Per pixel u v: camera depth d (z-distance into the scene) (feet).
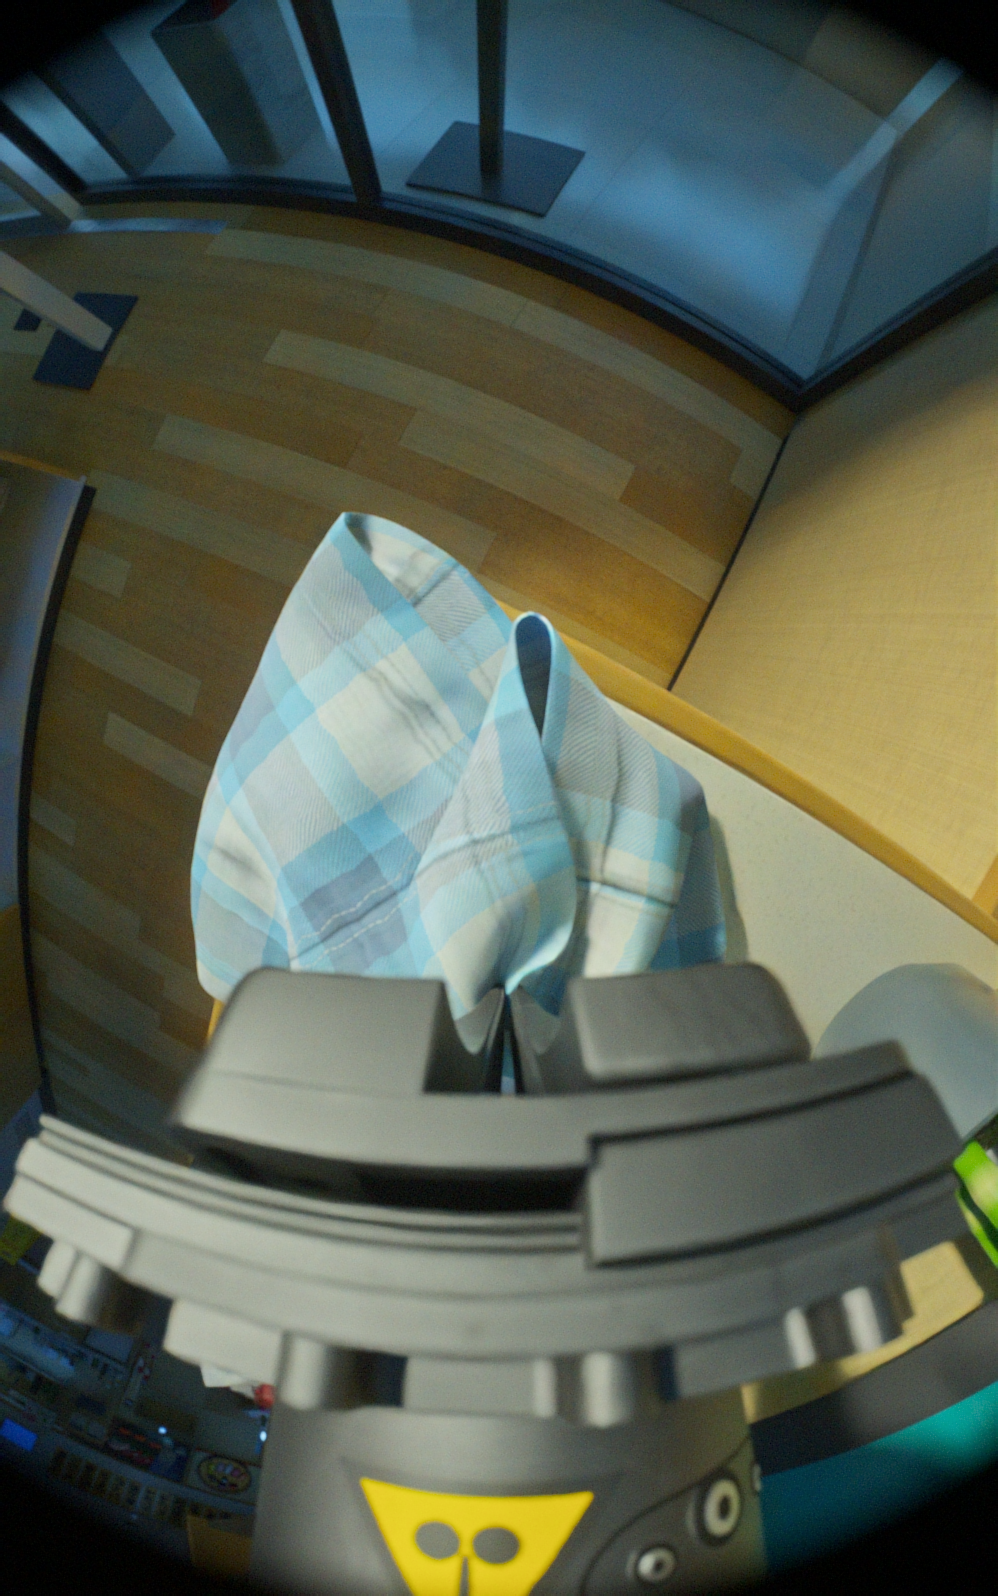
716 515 3.095
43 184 1.615
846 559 1.776
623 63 1.618
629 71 1.665
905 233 1.653
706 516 3.100
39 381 2.520
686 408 2.871
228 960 0.596
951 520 1.170
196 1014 4.262
